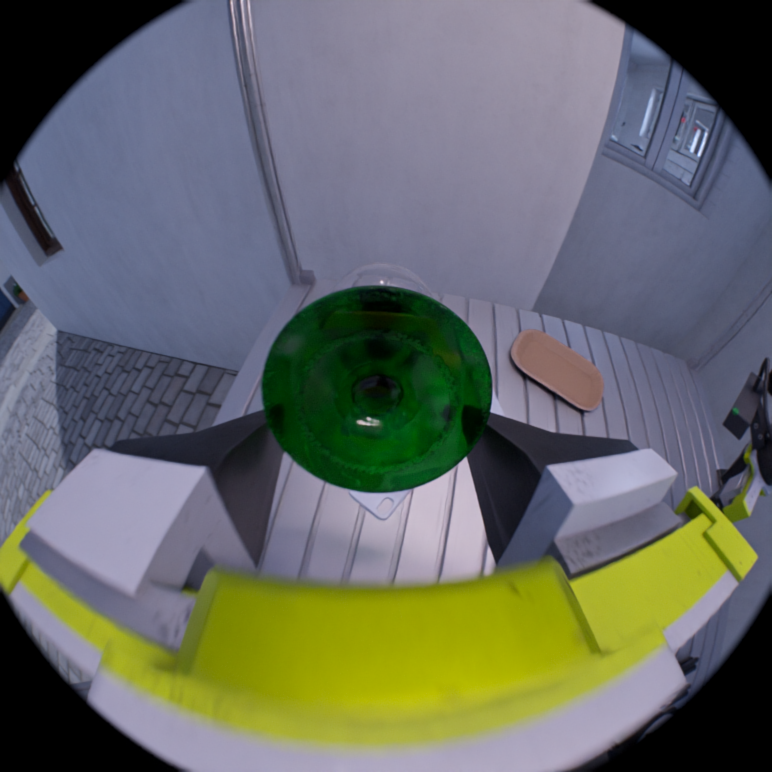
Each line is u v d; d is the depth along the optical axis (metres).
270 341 0.530
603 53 0.128
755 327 0.608
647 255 1.010
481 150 0.388
